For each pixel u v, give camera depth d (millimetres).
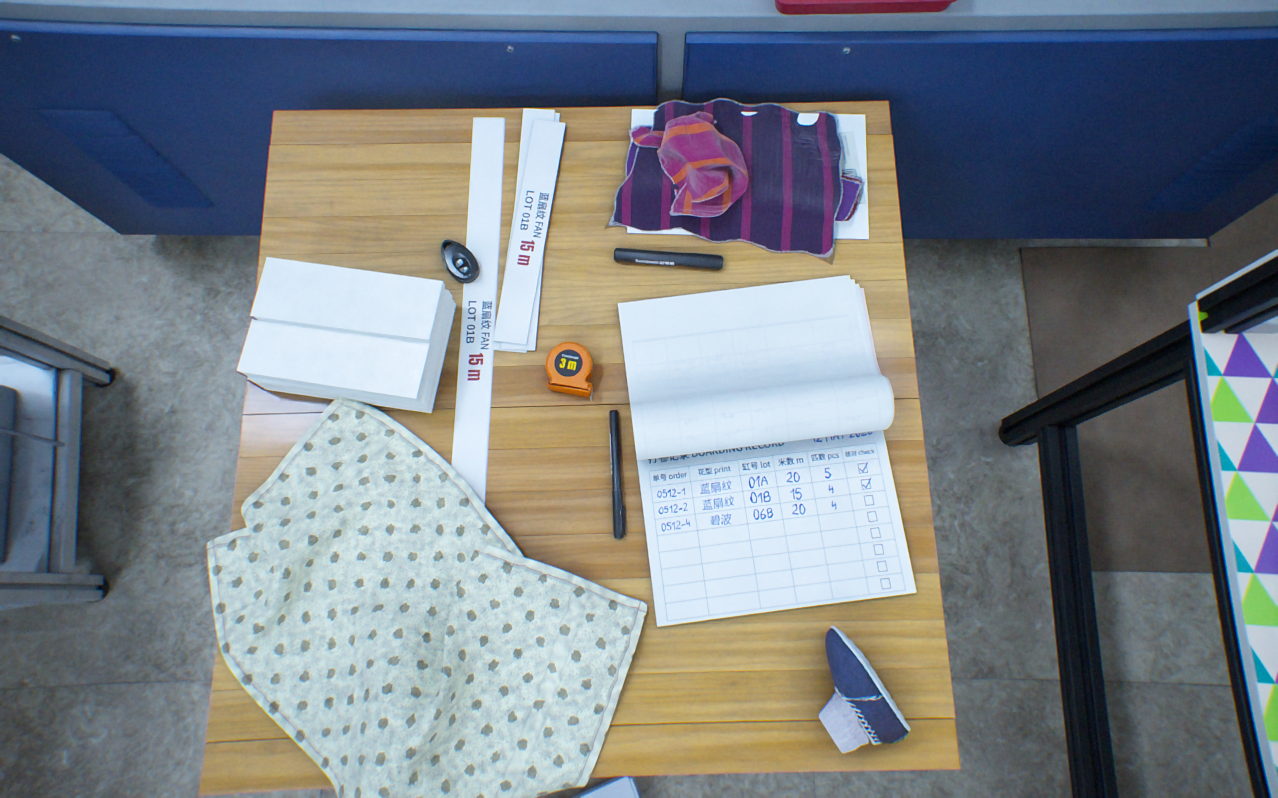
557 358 1132
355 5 1163
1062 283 1887
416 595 1075
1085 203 1662
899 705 1056
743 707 1054
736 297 1180
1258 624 1043
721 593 1080
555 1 1167
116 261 1895
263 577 1086
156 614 1712
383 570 1089
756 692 1059
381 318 1086
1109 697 1681
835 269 1197
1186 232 1789
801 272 1196
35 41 1207
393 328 1083
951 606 1720
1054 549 1547
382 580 1086
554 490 1118
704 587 1081
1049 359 1844
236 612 1075
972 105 1340
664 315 1174
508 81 1279
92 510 1761
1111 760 1448
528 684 1055
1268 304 1025
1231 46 1208
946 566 1740
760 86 1288
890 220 1216
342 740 1018
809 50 1207
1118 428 1807
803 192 1206
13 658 1693
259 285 1097
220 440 1797
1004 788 1640
